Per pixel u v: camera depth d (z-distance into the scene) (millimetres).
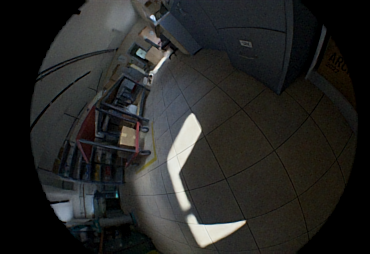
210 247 191
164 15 446
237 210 269
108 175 1273
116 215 1299
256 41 183
